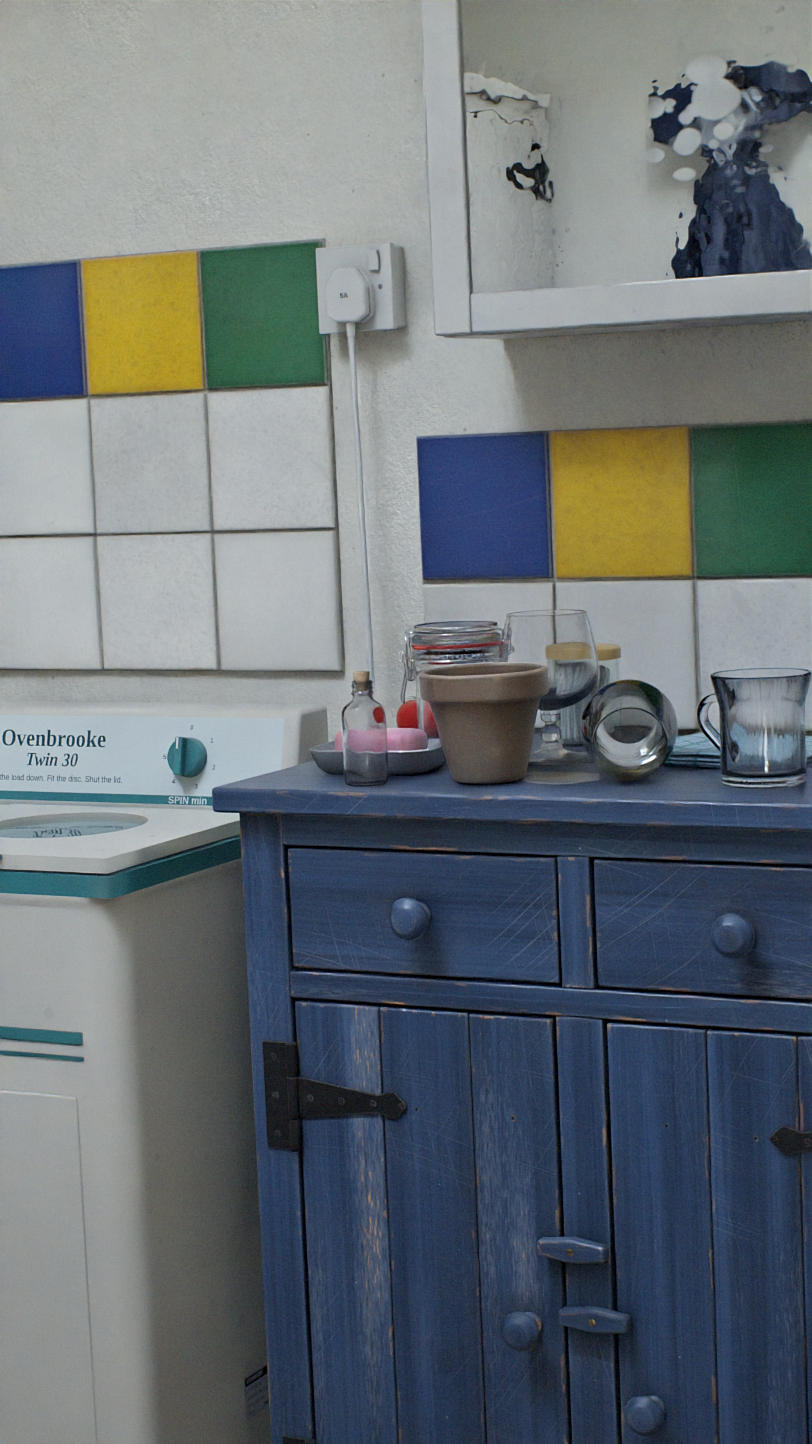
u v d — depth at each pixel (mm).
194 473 2887
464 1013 2333
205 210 2855
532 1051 2305
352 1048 2389
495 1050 2322
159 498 2912
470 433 2740
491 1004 2318
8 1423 2555
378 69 2741
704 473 2615
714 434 2606
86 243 2930
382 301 2731
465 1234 2357
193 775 2773
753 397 2594
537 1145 2313
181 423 2888
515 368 2708
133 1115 2474
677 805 2196
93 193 2918
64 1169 2489
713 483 2612
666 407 2637
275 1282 2456
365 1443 2431
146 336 2896
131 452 2922
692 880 2219
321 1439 2453
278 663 2866
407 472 2779
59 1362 2518
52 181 2941
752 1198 2225
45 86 2931
